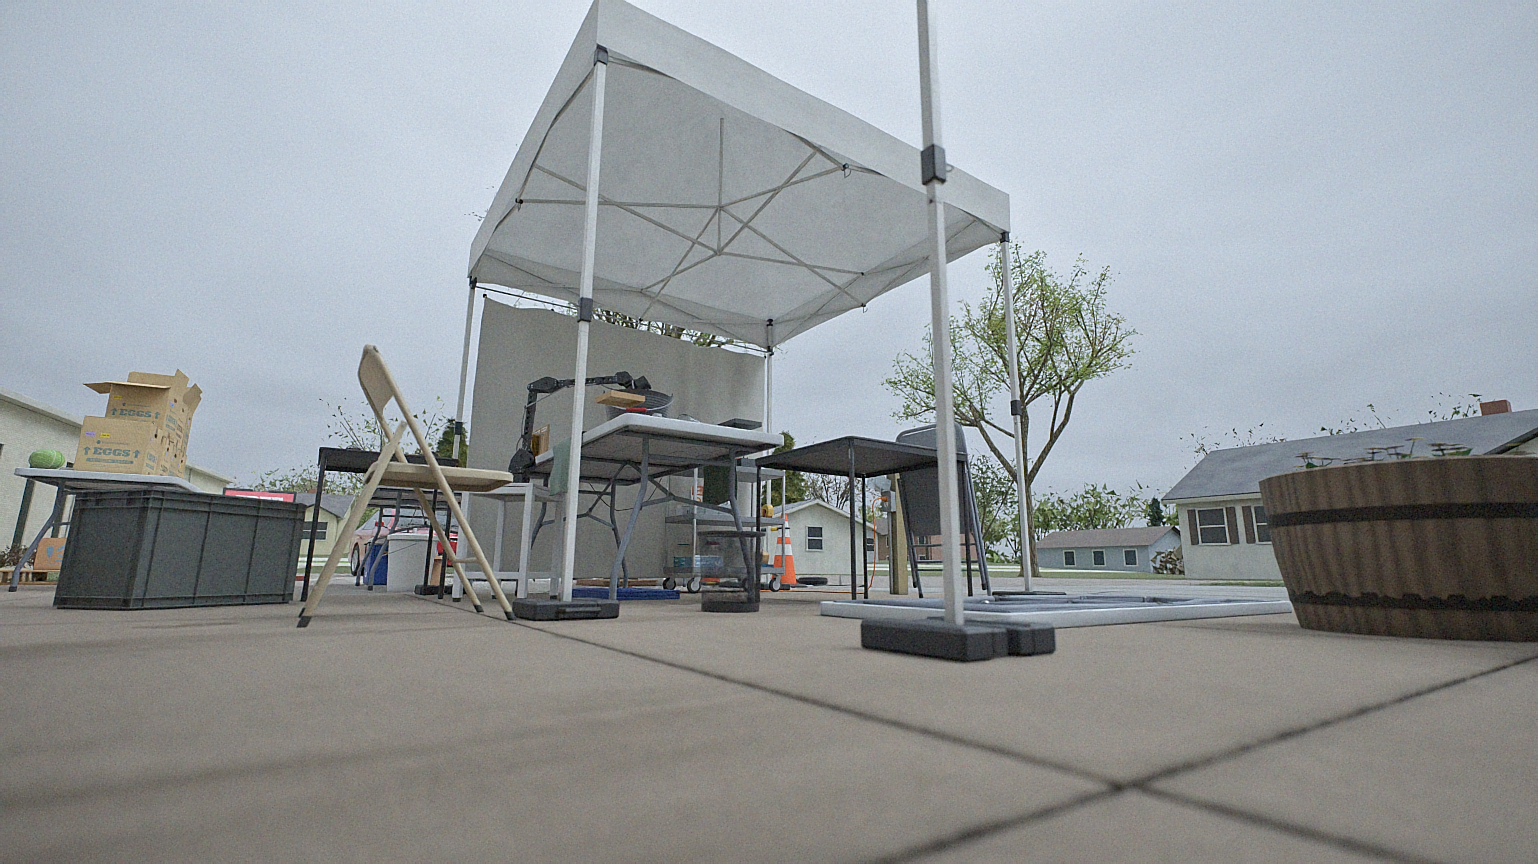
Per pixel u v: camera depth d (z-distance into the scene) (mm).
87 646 1260
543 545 4358
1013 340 3645
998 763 518
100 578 2379
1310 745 583
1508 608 1534
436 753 536
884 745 569
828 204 4423
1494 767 522
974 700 773
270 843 360
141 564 2347
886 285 4544
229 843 360
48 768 494
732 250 5093
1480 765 527
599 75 2444
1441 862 348
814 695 797
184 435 5670
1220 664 1103
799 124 2963
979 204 3641
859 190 4244
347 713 684
